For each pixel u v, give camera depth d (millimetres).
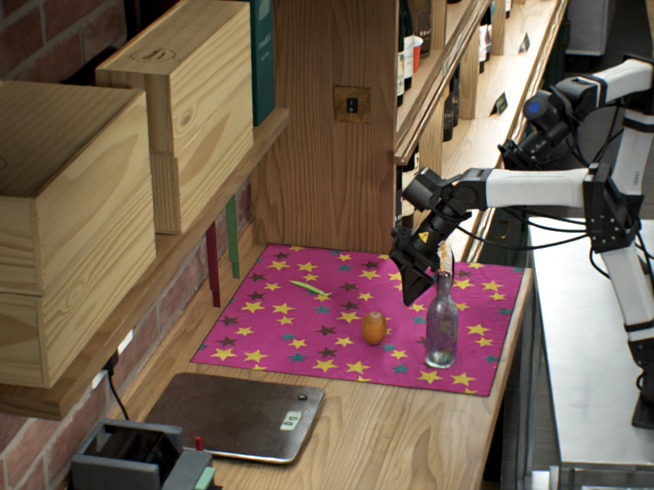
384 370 2834
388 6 3082
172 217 2087
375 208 3274
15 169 1705
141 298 1922
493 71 4902
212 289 2886
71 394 1716
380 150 3215
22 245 1645
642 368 2766
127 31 2492
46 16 2170
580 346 3021
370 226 3294
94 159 1779
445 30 3758
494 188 2718
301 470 2530
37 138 1795
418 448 2591
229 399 2699
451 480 2502
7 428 2168
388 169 3229
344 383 2793
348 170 3252
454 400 2737
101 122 1845
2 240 1648
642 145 3284
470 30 4049
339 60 3154
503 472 4137
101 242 1827
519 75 4864
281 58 3182
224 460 2558
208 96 2164
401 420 2674
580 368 2940
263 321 3017
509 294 3122
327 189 3282
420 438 2620
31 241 1641
